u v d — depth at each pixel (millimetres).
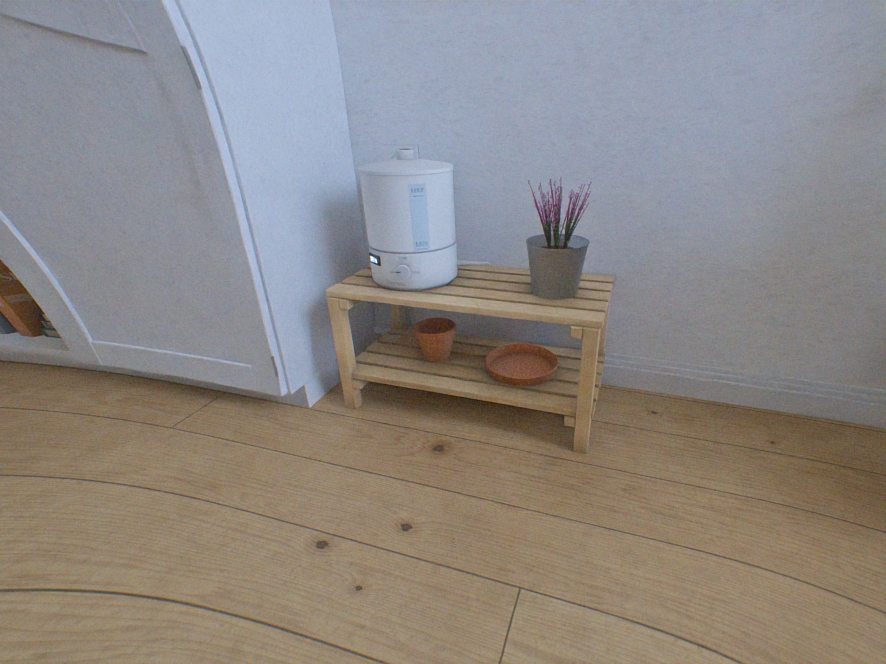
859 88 757
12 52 775
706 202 871
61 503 804
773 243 867
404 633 580
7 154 867
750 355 967
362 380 976
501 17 847
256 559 678
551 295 838
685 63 794
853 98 762
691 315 968
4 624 657
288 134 855
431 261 868
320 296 1000
